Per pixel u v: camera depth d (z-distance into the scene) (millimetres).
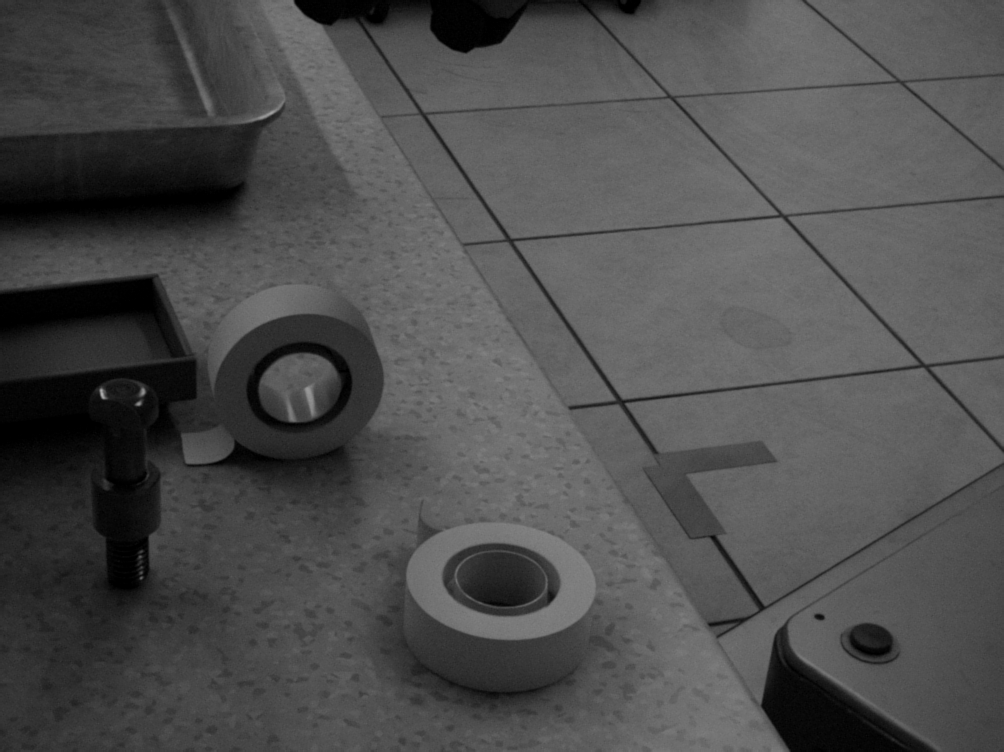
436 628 553
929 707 1519
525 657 551
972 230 2856
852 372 2489
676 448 2311
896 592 1641
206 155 781
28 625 565
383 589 592
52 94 870
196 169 784
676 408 2385
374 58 3226
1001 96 3290
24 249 752
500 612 559
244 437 637
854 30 3495
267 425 637
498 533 588
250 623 574
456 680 557
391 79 3159
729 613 2054
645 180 2914
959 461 2333
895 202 2915
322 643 569
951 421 2407
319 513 622
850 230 2826
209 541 605
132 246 760
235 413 632
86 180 773
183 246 763
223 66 868
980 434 2387
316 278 750
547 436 669
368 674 559
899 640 1587
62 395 635
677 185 2908
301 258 762
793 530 2188
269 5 981
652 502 2214
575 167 2934
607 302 2594
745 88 3236
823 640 1579
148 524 569
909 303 2654
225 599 582
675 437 2330
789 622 1596
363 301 738
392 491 635
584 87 3189
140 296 692
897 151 3070
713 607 2061
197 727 535
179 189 788
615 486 648
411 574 568
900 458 2328
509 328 729
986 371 2516
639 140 3032
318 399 647
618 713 553
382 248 774
